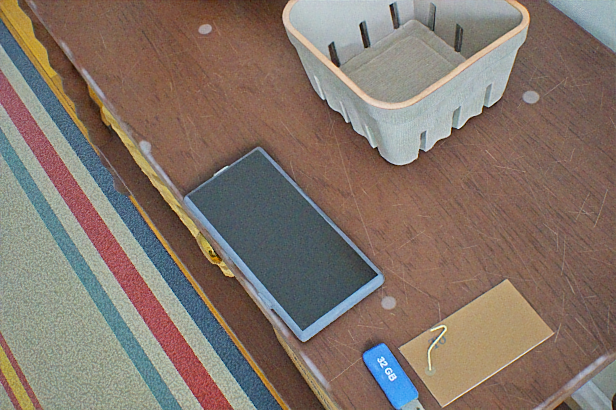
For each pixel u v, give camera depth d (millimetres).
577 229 670
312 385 1268
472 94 707
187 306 1588
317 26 743
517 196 694
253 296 685
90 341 1577
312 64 722
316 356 645
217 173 737
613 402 1023
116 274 1646
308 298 660
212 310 1582
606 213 674
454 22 755
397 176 720
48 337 1594
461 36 792
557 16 789
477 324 639
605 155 702
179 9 862
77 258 1678
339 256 675
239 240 696
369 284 660
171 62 825
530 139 721
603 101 731
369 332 649
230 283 1424
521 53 771
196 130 776
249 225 702
